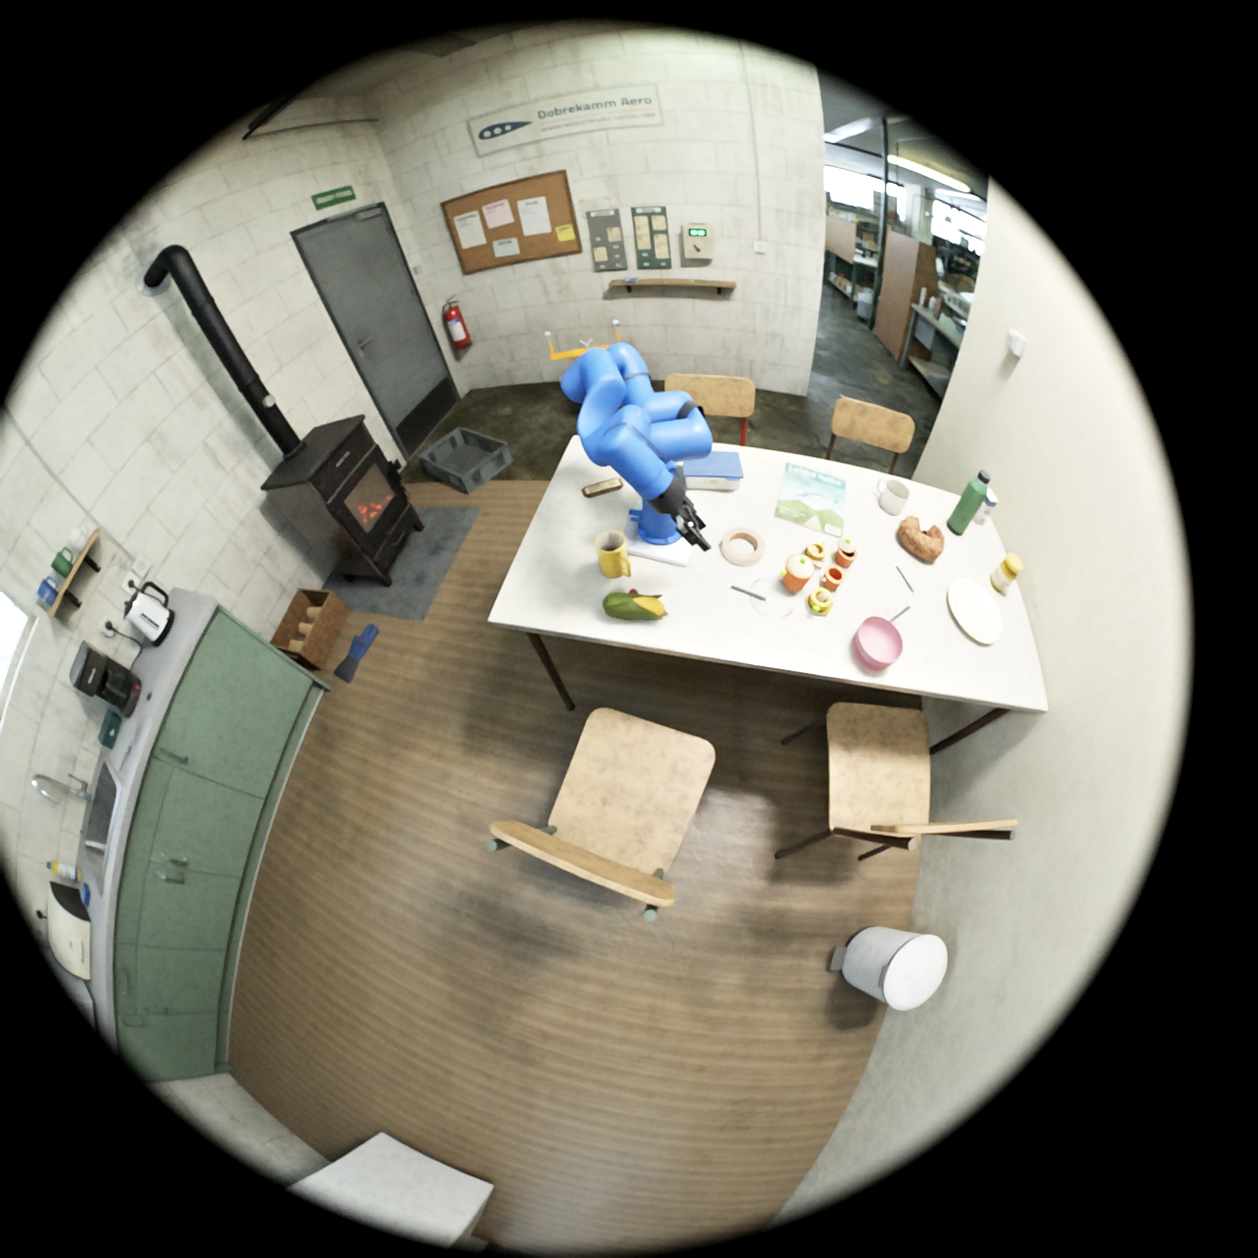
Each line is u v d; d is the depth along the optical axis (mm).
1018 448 678
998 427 764
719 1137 634
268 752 1518
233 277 1005
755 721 1481
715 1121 687
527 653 1813
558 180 1539
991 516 894
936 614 788
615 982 1089
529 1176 596
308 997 1101
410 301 2307
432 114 990
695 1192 455
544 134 1200
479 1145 705
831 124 1410
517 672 1774
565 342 2791
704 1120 700
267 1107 665
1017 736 696
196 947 928
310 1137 601
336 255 1524
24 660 528
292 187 923
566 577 1035
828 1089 645
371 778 1630
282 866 1453
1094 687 401
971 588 779
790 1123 595
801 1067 746
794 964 992
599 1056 935
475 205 1756
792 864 1185
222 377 1256
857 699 1427
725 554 976
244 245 938
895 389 2561
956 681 696
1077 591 483
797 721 1444
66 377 427
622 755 1074
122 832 717
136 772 826
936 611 792
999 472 811
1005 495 796
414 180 1528
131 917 655
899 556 892
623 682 1666
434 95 828
